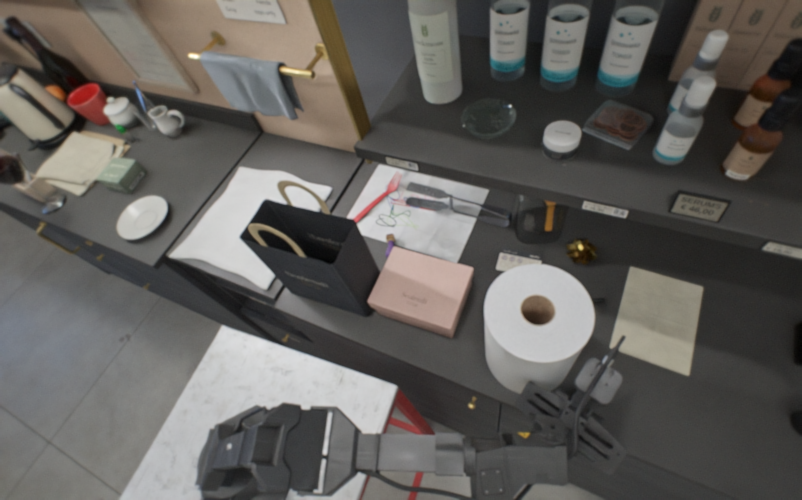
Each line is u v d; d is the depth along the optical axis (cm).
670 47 56.8
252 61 87.5
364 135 59.5
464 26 67.0
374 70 83.1
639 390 69.9
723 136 49.0
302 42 87.8
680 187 46.4
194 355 189.6
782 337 70.4
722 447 63.8
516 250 87.5
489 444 50.2
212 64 92.5
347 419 52.3
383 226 96.9
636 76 52.7
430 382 87.4
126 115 131.1
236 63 88.9
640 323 75.5
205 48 95.5
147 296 211.9
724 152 47.8
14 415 189.4
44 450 178.1
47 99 130.8
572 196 48.5
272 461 48.2
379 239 95.1
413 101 61.7
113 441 174.9
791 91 37.7
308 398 86.9
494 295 61.5
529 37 64.0
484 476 48.2
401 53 76.8
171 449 86.3
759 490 60.4
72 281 226.1
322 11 44.6
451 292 78.1
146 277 153.2
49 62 128.8
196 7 92.5
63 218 117.8
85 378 193.1
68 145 131.6
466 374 76.1
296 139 118.4
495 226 91.7
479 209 94.7
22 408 190.6
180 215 110.4
